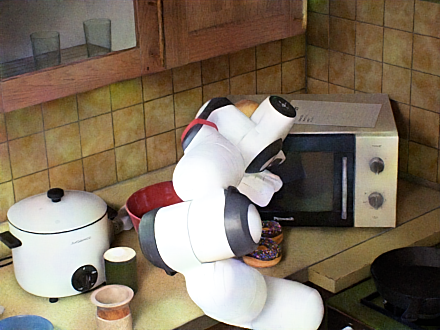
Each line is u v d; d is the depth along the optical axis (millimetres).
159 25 2322
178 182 1736
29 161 2638
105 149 2789
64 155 2705
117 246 2672
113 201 2829
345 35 3053
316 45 3163
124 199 2853
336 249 2602
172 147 2948
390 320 2334
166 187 2690
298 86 3227
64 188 2734
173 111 2913
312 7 3132
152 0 2341
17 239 2373
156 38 2379
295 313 1893
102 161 2795
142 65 2373
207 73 2960
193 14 2440
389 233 2678
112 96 2757
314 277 2505
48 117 2639
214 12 2477
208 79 2969
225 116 2030
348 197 2658
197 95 2957
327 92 3181
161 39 2334
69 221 2359
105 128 2771
